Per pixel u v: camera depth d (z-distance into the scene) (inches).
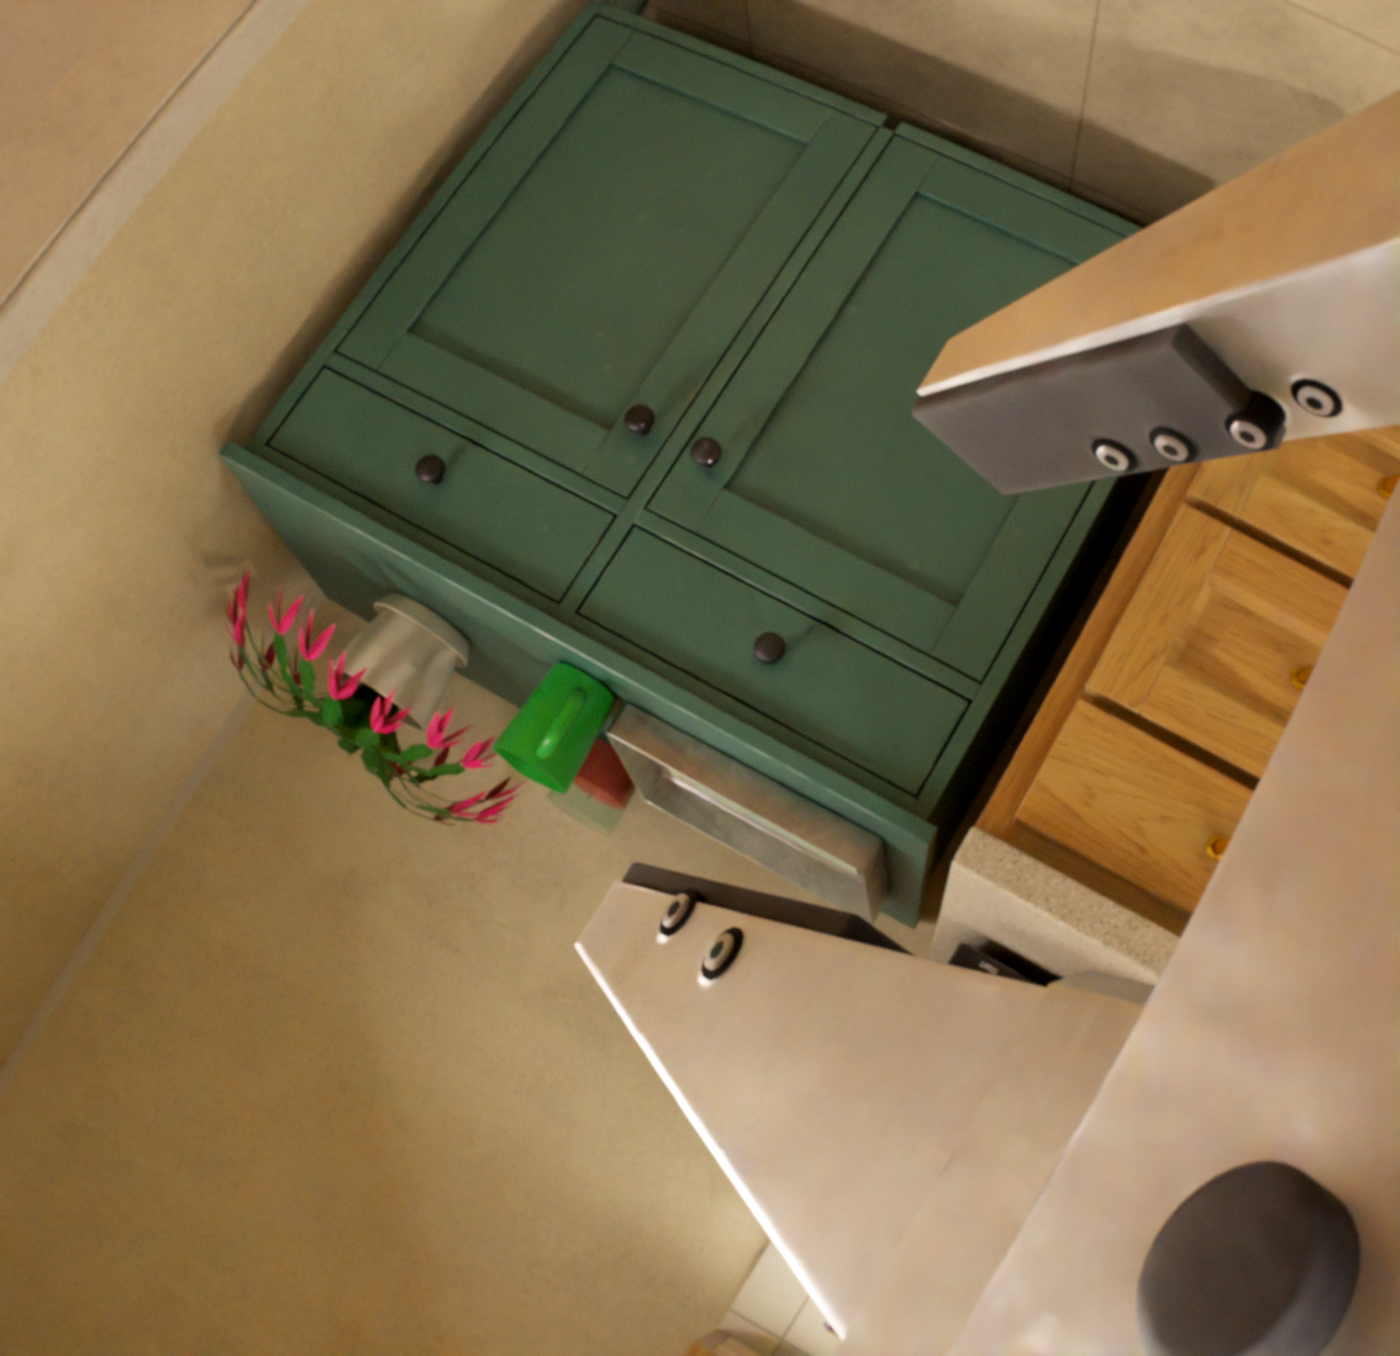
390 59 69.12
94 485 65.79
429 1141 76.96
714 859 80.14
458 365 71.51
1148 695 54.93
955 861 53.15
